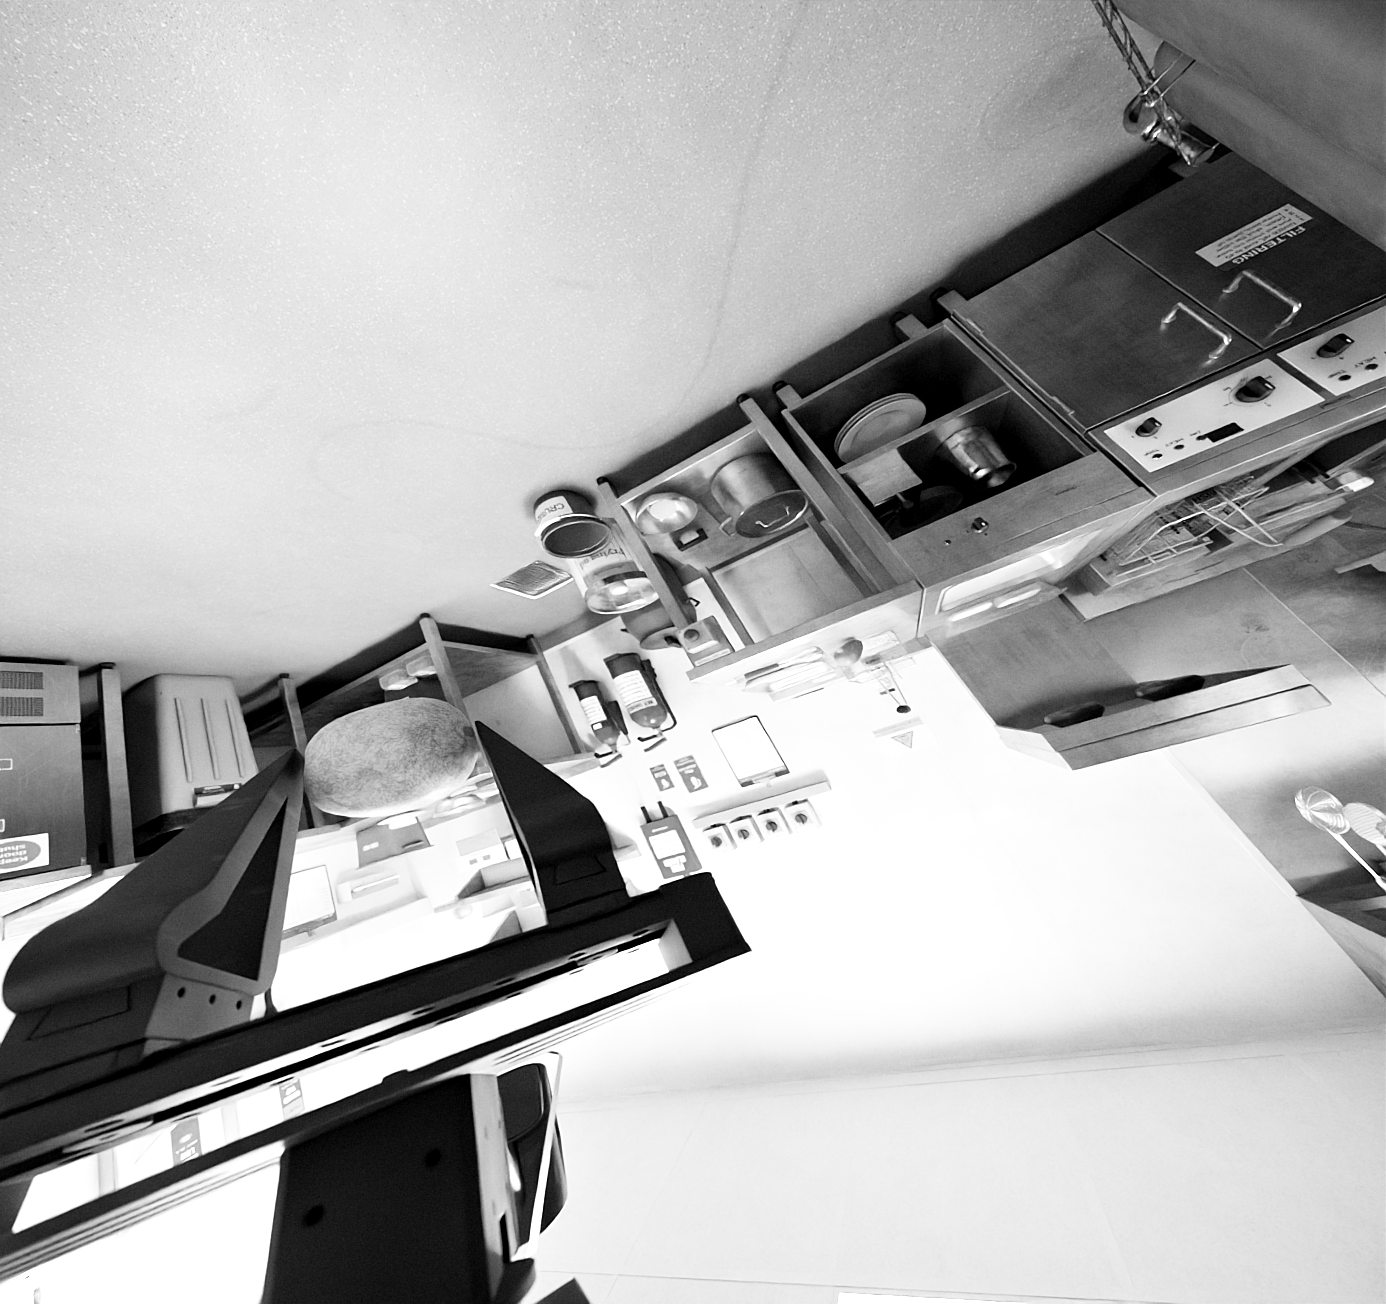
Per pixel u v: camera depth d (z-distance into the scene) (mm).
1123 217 993
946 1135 1332
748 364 1231
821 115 785
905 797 1753
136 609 1400
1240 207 919
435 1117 84
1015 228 1093
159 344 806
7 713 1342
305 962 1999
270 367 892
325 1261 70
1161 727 903
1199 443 889
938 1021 1615
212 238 703
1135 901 1468
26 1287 1141
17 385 799
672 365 1162
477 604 2001
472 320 922
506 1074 162
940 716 1748
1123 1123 1208
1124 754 918
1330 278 852
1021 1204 1099
